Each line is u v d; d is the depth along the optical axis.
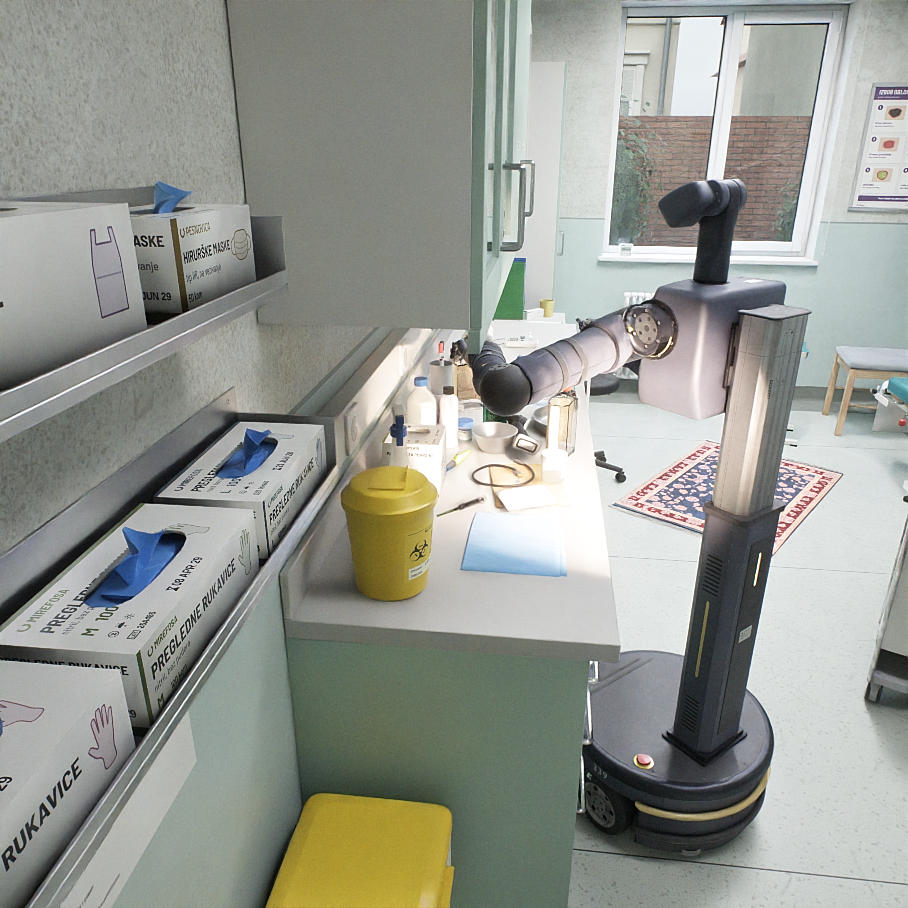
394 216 0.990
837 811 1.973
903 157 4.634
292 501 0.859
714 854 1.849
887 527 3.482
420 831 1.230
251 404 1.064
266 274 0.812
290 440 0.924
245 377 1.038
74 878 0.458
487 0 0.884
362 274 1.025
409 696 1.276
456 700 1.268
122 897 0.780
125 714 0.524
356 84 0.934
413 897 1.121
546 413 2.203
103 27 0.673
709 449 4.367
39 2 0.589
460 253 0.998
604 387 3.685
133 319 0.538
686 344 1.474
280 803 1.282
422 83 0.924
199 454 0.879
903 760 2.140
